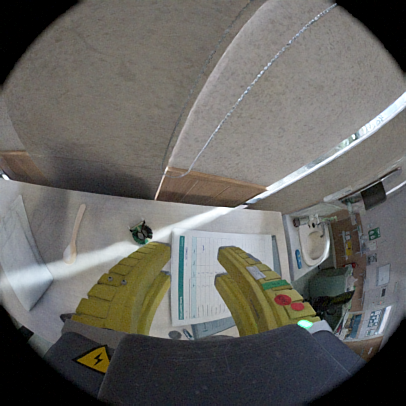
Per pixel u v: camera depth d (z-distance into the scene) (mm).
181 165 323
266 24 65
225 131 234
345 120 172
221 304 262
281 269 385
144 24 53
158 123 178
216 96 169
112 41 58
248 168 352
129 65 92
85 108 122
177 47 85
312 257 962
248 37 86
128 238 245
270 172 374
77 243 190
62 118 117
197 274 271
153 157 248
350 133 200
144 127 180
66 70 60
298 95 154
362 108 127
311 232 987
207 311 243
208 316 238
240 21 58
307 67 106
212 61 104
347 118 166
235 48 102
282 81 137
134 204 275
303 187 421
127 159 241
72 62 56
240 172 369
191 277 263
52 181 256
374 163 253
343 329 809
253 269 83
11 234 84
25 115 64
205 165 330
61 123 123
